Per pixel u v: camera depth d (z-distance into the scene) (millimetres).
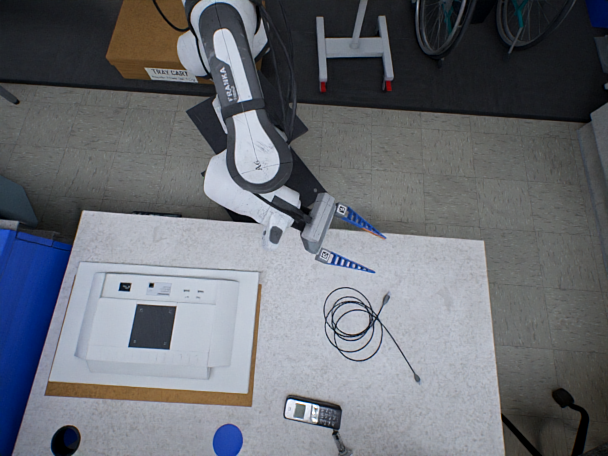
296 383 740
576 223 1634
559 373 1425
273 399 730
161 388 731
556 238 1610
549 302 1516
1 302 672
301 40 1972
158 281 767
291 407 704
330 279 811
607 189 1589
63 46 1945
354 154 1741
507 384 1411
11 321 699
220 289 757
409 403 729
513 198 1672
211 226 850
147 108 1819
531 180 1703
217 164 520
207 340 721
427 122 1805
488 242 1601
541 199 1671
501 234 1614
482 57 1943
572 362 1439
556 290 1533
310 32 1991
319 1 2068
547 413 1378
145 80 1875
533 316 1497
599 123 1594
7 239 676
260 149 413
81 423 713
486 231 1618
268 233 538
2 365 686
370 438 708
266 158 416
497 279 1547
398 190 1681
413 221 1631
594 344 1462
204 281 768
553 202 1667
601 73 1914
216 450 694
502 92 1869
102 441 703
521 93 1868
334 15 2034
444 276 815
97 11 2029
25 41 1954
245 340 751
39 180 1683
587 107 1842
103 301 745
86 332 733
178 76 1823
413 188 1685
